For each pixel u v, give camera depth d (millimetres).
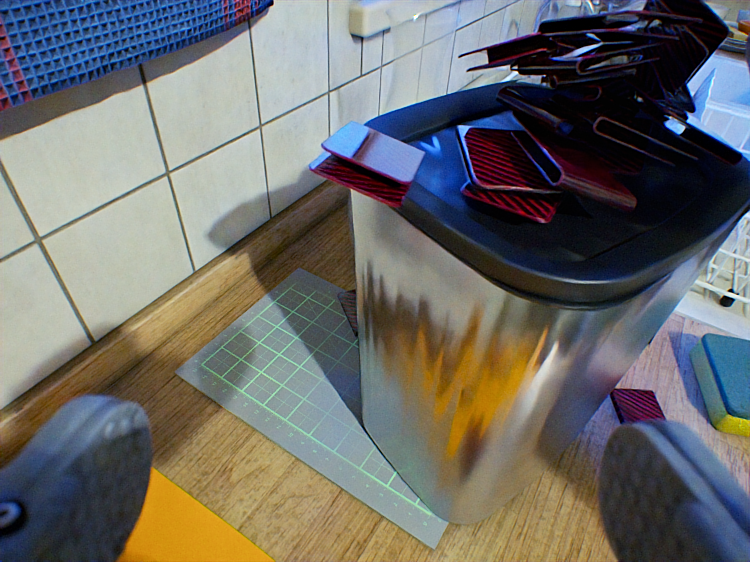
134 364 435
